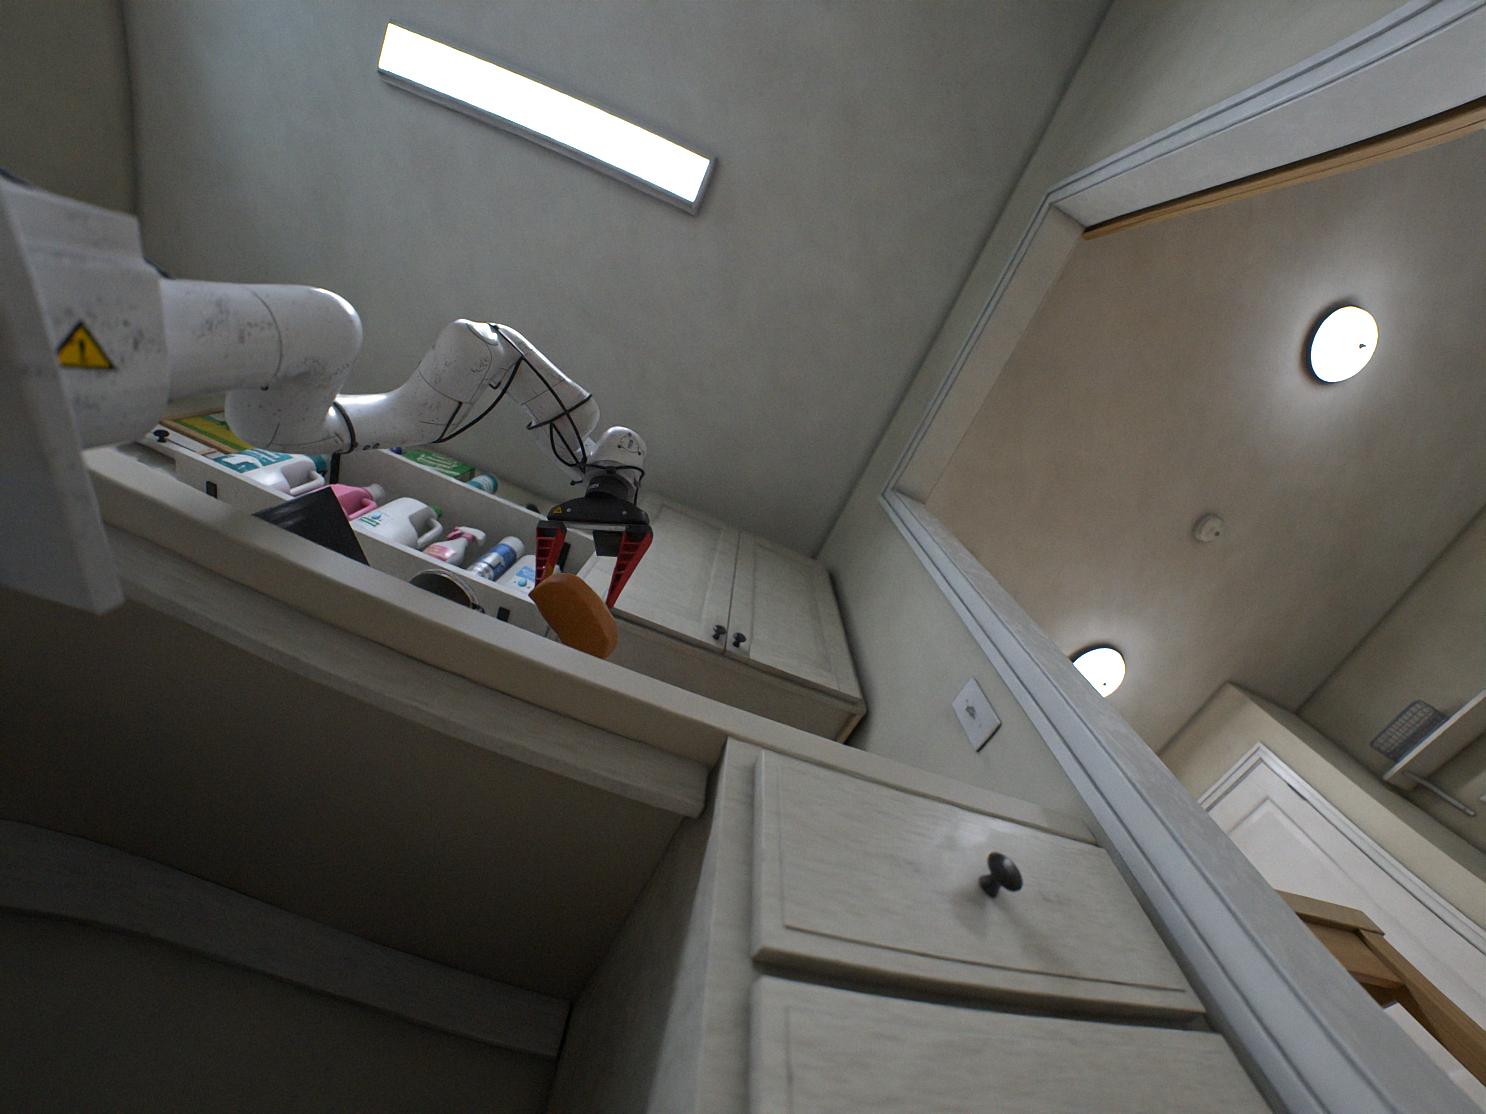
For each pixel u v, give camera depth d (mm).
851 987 268
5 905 440
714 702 442
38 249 169
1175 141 811
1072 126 1289
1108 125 1091
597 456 670
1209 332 1729
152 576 318
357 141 1453
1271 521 2040
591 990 541
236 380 294
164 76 1339
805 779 381
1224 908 364
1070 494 1983
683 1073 224
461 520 1297
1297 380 1794
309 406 387
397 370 1758
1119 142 1016
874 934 285
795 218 1593
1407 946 1424
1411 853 1499
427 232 1578
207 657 387
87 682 401
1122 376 1797
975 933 313
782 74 1426
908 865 345
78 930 455
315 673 337
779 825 333
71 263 176
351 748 427
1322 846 1742
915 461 1515
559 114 1409
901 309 1708
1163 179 907
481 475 1433
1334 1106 263
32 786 464
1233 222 1576
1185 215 1573
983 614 864
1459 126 510
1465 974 1310
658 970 335
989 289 1437
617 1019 382
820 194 1565
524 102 1391
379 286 1640
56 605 366
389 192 1522
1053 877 392
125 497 326
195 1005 451
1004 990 283
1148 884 425
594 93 1435
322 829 478
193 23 1289
